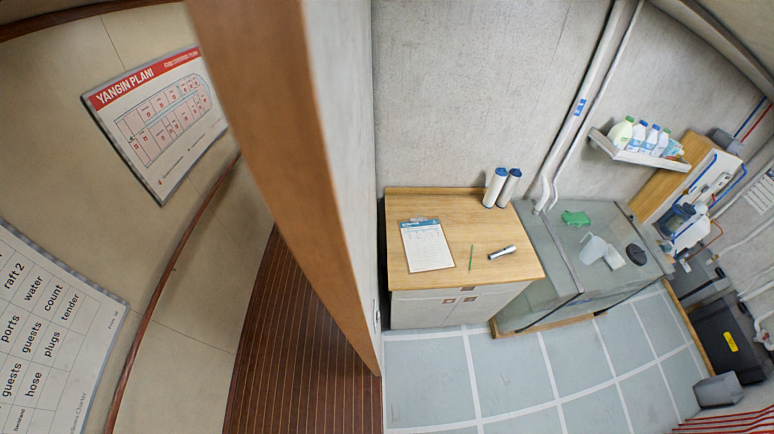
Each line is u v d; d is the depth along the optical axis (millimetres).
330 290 244
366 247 398
